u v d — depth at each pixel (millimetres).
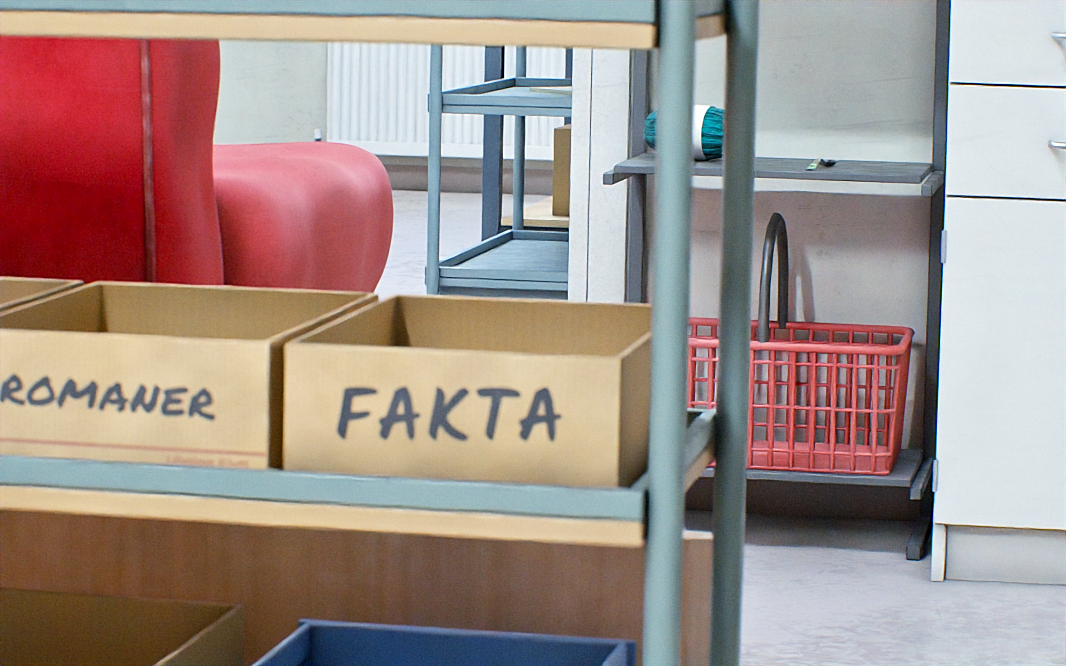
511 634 2422
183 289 2444
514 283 6040
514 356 2078
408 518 2077
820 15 4698
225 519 2103
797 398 4772
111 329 2460
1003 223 4208
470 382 2086
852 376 4448
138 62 2755
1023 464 4240
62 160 2757
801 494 4787
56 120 2747
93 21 2081
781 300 4698
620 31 2011
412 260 8484
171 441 2133
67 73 2740
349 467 2110
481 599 2557
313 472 2094
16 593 2494
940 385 4250
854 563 4425
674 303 2034
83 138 2752
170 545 2606
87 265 2771
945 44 4626
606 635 2540
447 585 2562
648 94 4743
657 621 2060
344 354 2101
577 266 4805
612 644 2398
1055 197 4189
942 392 4251
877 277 4726
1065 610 4121
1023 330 4219
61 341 2141
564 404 2075
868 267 4727
